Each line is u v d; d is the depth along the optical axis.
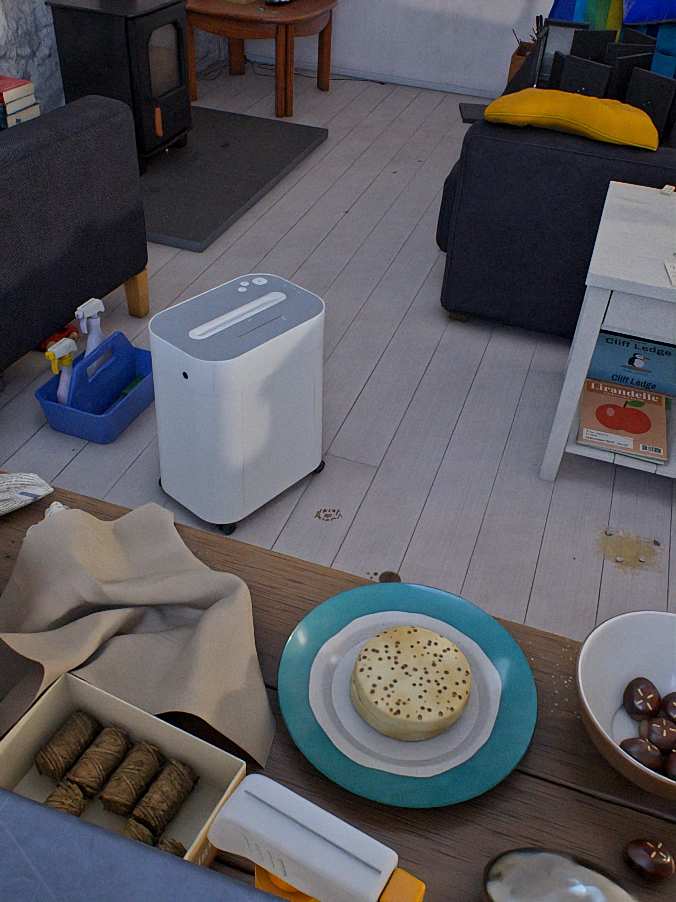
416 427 2.231
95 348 2.167
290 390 1.796
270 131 3.833
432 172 3.660
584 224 2.314
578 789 0.601
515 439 2.215
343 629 0.680
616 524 1.982
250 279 1.859
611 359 2.250
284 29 3.860
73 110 2.105
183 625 0.687
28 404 2.214
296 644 0.659
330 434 2.187
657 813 0.589
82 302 2.242
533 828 0.575
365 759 0.593
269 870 0.353
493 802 0.587
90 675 0.592
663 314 1.734
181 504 1.952
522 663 0.656
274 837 0.337
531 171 2.279
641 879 0.552
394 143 3.917
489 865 0.523
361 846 0.335
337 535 1.901
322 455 2.119
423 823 0.573
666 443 2.017
